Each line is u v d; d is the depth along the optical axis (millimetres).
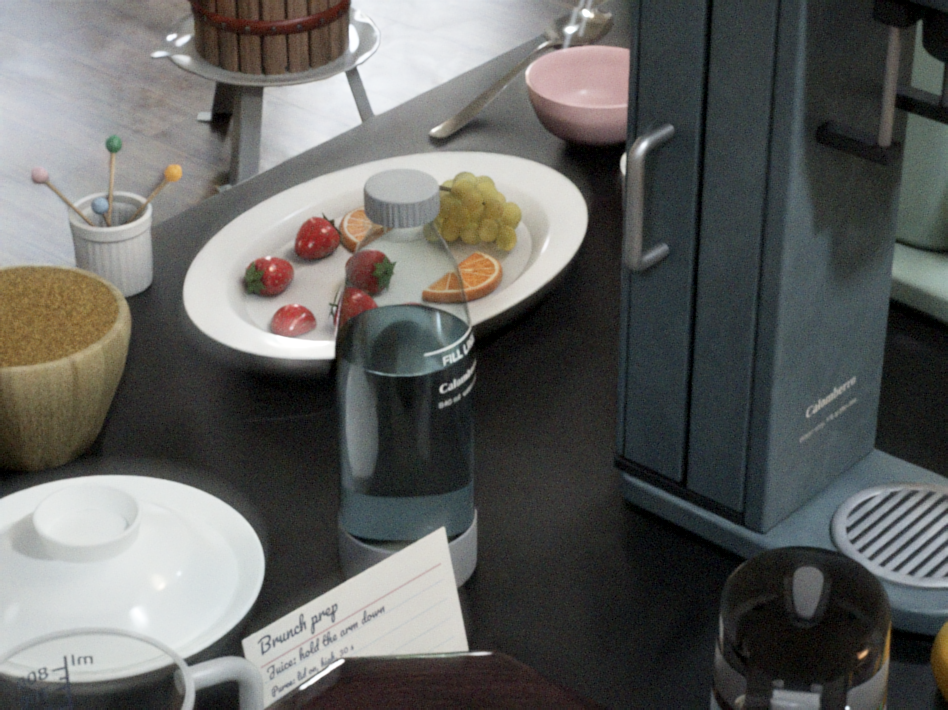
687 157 1440
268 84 3828
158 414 1694
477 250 1878
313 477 1628
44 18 4533
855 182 1455
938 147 1771
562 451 1654
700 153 1435
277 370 1743
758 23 1364
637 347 1532
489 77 2160
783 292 1435
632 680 1447
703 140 1433
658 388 1534
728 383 1492
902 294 1798
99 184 3968
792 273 1434
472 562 1524
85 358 1577
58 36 4464
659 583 1528
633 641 1478
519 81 2152
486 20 4524
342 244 1886
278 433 1673
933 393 1716
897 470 1588
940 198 1792
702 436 1526
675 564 1545
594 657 1465
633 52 1434
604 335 1783
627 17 2271
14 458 1619
